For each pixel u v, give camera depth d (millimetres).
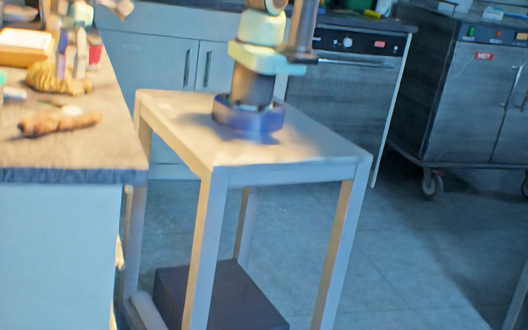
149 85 2745
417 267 2590
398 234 2861
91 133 920
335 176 1294
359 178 1328
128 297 1700
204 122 1353
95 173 813
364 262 2553
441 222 3075
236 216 2760
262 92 1343
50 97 1049
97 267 870
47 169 791
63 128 895
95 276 875
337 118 3113
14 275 836
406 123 3406
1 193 785
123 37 2626
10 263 827
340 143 1370
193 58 2759
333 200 3112
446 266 2643
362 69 3045
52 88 1058
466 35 3020
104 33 2596
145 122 1511
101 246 859
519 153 3441
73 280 867
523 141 3414
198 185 3015
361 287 2363
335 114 3100
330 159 1266
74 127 911
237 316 1520
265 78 1333
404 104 3430
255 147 1252
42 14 1474
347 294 2299
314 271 2416
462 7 3358
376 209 3094
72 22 987
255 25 1293
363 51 3002
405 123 3415
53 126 876
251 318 1521
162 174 3012
